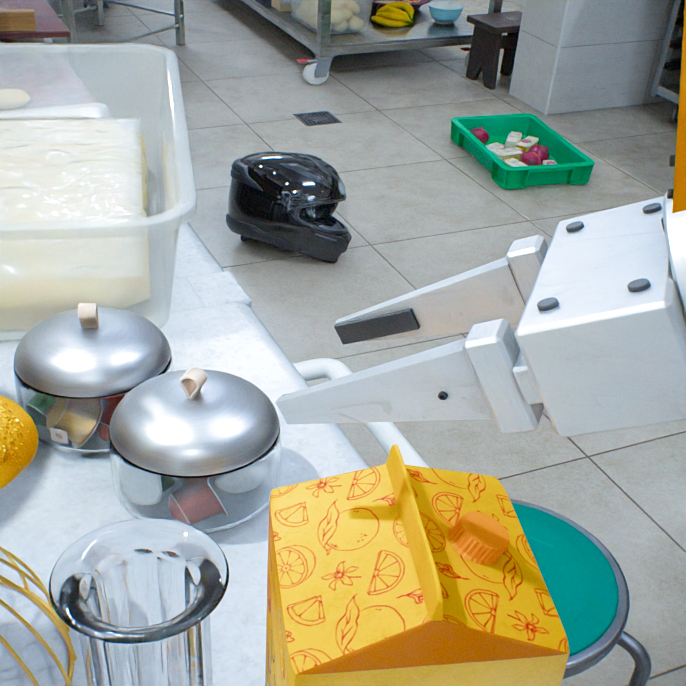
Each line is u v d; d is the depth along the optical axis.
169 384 0.615
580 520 1.900
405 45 4.030
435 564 0.329
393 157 3.397
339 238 2.663
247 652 0.546
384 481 0.362
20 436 0.447
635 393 0.276
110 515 0.632
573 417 0.286
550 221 3.023
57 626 0.515
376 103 3.854
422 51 4.472
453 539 0.342
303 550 0.347
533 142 3.478
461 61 4.371
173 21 4.700
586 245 0.319
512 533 0.362
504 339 0.287
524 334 0.276
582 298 0.281
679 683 1.587
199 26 4.649
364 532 0.345
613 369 0.274
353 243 2.838
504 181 3.187
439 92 4.001
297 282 2.632
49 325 0.670
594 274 0.295
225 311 0.849
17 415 0.454
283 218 2.617
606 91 3.877
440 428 2.124
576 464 2.042
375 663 0.309
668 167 3.435
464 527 0.339
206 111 3.693
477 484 0.380
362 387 0.316
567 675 1.091
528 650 0.316
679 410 0.274
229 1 5.060
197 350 0.796
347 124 3.646
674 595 1.747
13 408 0.457
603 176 3.341
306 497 0.368
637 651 1.159
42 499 0.641
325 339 2.401
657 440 2.123
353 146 3.466
